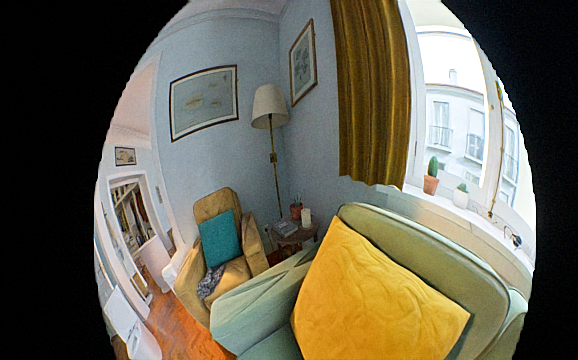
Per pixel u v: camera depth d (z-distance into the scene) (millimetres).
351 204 335
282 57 603
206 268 638
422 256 167
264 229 1322
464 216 162
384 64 166
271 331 388
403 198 355
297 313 312
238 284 572
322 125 616
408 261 193
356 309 172
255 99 605
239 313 284
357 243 243
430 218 282
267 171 1148
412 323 109
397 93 189
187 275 381
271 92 593
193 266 466
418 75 202
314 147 756
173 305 611
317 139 701
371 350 132
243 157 923
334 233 310
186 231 698
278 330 389
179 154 456
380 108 273
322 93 505
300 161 974
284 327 399
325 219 917
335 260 248
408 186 457
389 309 138
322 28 234
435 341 74
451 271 109
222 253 653
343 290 206
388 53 123
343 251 247
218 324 238
